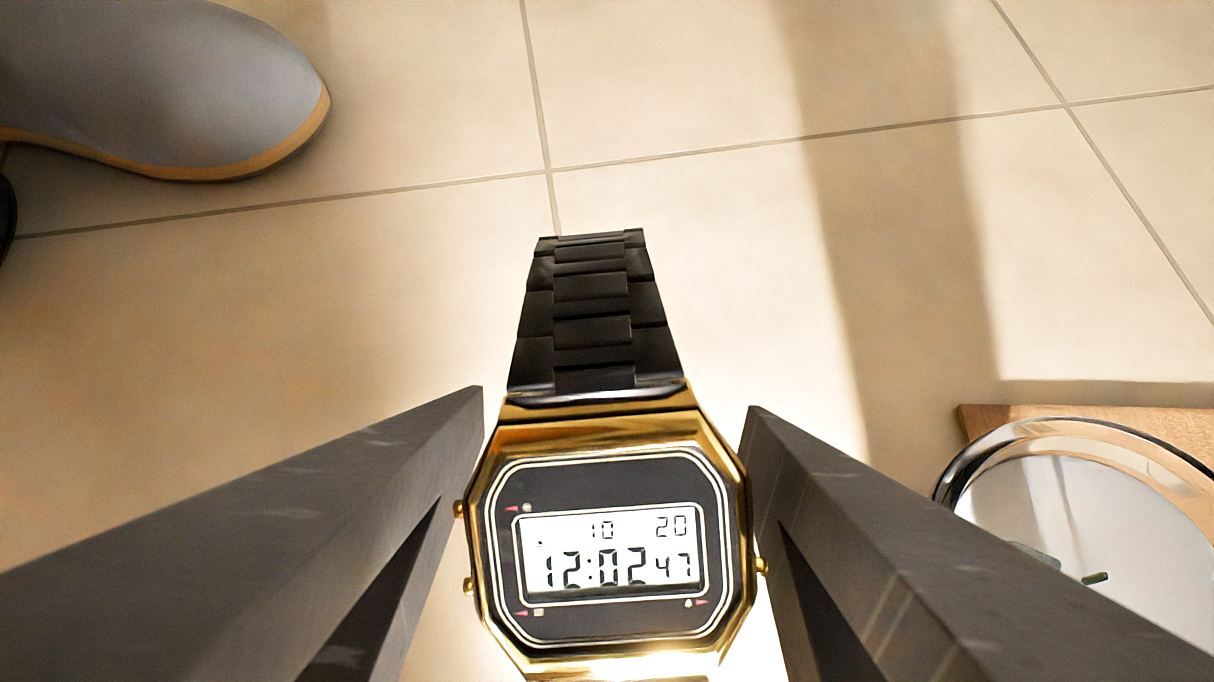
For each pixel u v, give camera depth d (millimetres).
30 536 274
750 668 248
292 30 422
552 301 79
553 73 401
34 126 356
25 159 372
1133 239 338
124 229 348
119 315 323
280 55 343
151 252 341
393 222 349
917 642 51
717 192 356
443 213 351
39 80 321
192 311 324
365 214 351
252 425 296
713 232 343
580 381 74
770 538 84
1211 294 322
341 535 55
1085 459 196
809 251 337
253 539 51
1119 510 188
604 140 374
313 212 352
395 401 300
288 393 303
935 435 290
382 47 413
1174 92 388
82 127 336
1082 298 322
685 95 391
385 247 341
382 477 64
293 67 347
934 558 56
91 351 314
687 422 72
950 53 405
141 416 298
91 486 283
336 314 322
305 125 360
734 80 396
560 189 358
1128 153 366
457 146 373
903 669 53
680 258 336
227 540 51
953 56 404
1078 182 356
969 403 297
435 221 349
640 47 411
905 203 351
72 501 280
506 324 319
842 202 352
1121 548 183
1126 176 358
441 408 83
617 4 431
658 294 78
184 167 349
